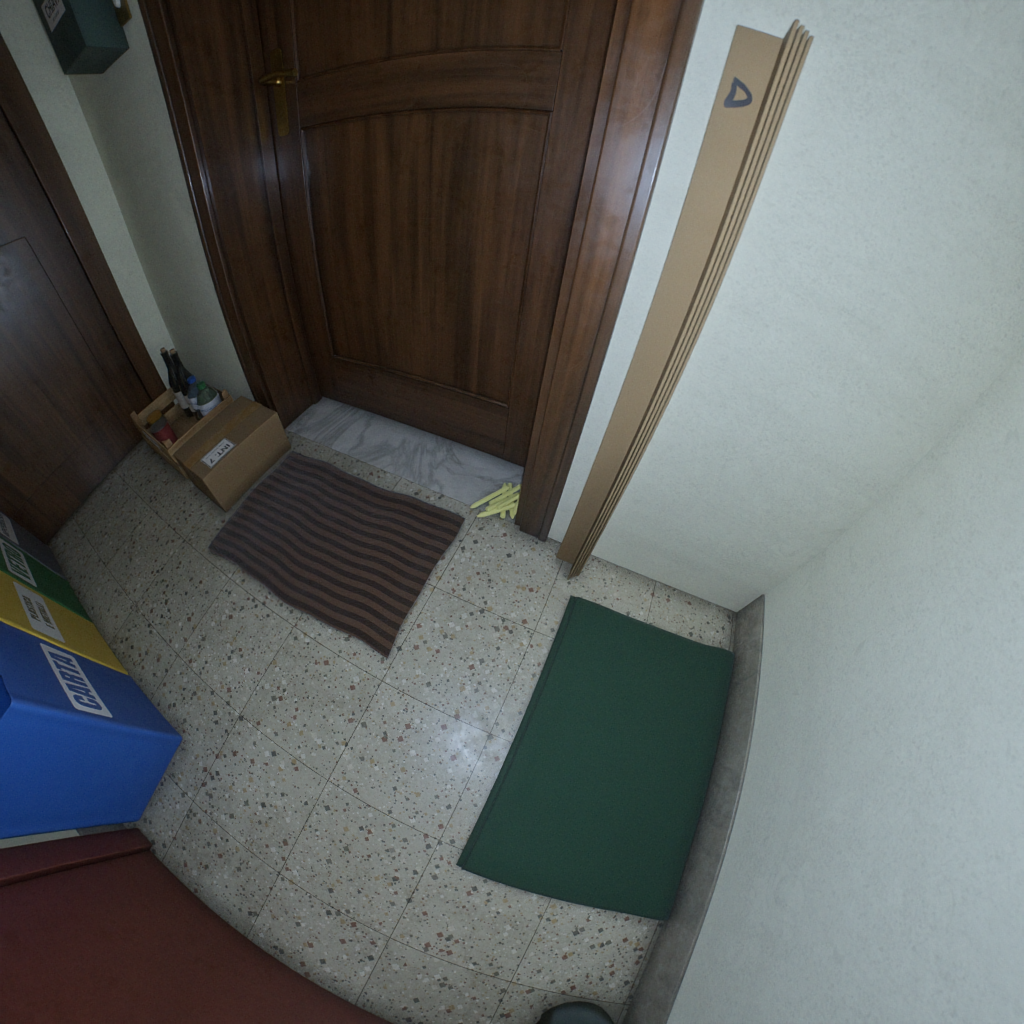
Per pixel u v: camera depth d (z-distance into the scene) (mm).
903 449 390
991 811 116
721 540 725
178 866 349
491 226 594
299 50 316
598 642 797
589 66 300
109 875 227
